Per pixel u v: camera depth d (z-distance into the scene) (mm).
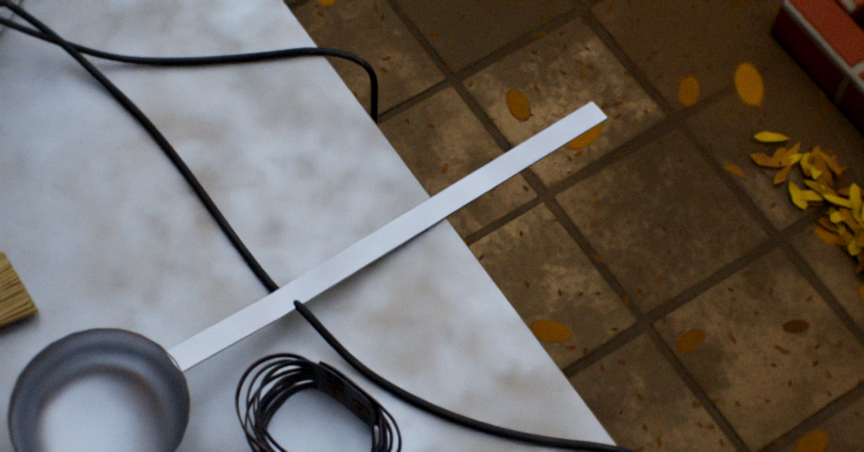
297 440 786
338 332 815
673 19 1944
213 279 826
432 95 1884
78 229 837
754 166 1849
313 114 877
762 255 1797
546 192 1827
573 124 896
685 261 1787
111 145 862
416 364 808
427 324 819
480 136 1857
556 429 794
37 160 856
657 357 1728
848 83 1843
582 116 900
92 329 771
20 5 904
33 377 766
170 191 850
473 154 1845
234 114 875
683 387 1715
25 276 823
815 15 1870
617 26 1936
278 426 789
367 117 877
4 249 830
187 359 769
